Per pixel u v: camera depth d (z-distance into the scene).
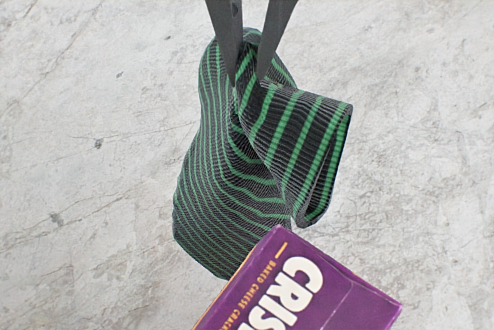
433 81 0.622
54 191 0.601
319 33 0.638
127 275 0.579
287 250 0.362
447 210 0.589
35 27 0.645
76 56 0.636
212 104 0.397
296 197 0.362
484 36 0.633
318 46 0.634
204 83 0.402
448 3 0.643
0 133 0.617
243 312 0.354
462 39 0.633
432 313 0.565
